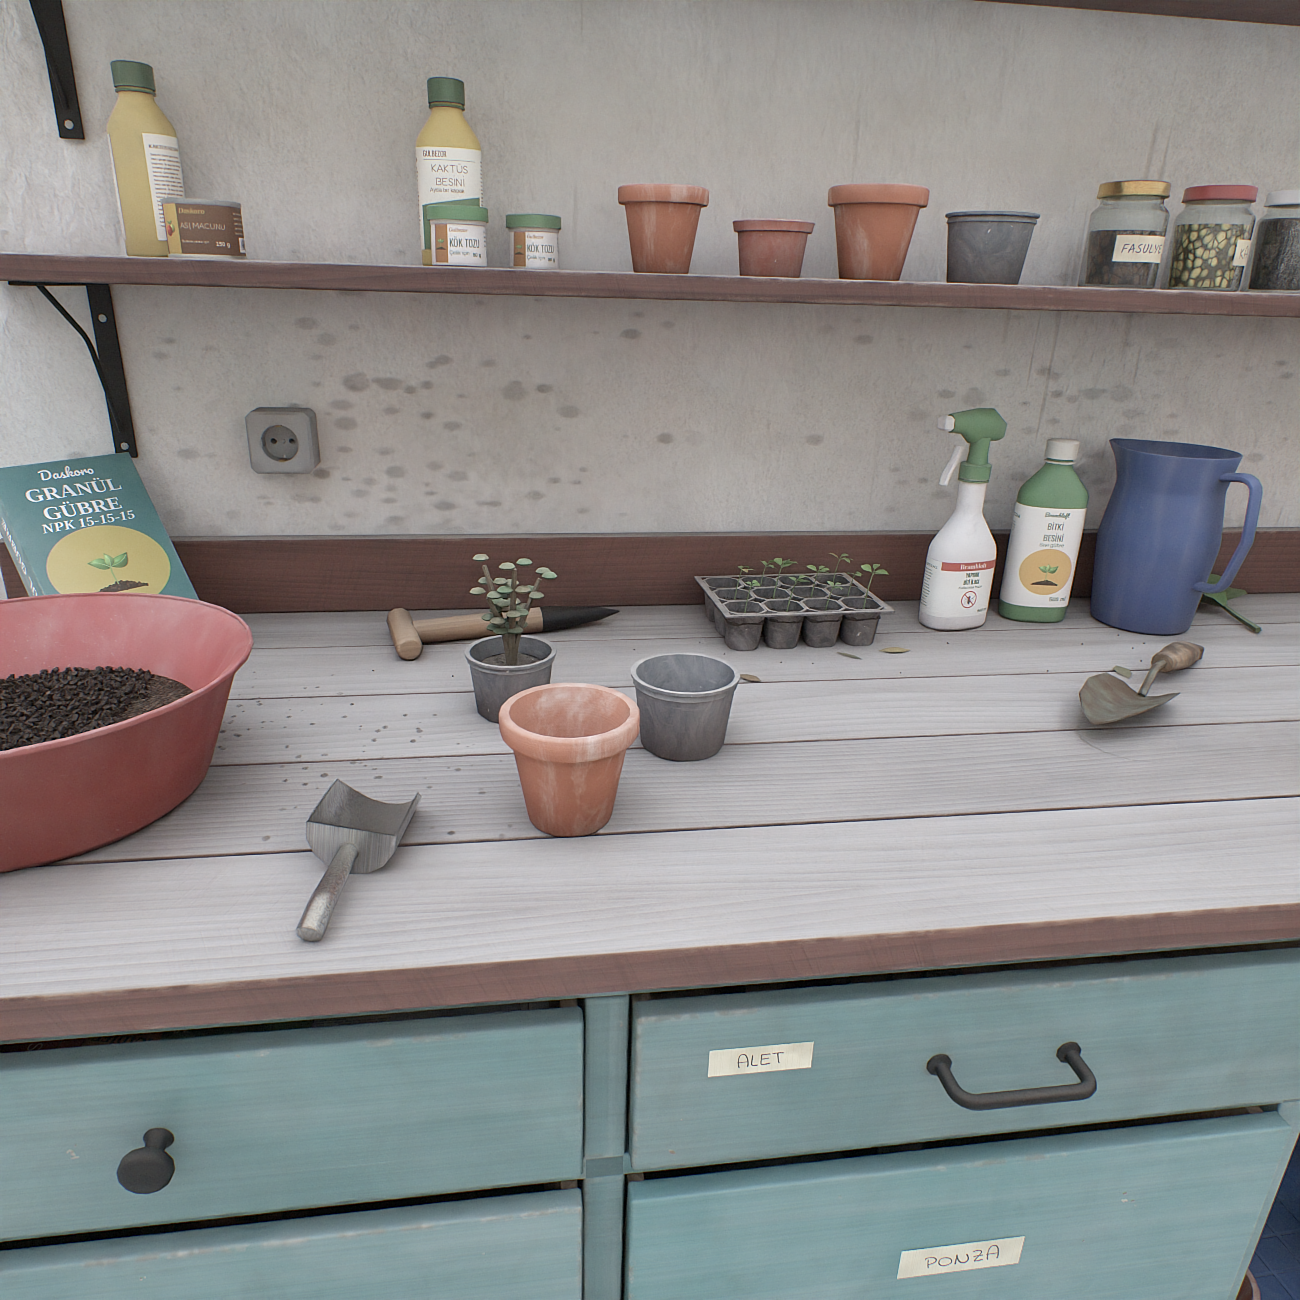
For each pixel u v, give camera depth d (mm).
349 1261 626
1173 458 1027
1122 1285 761
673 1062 603
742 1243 676
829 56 982
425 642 1007
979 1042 636
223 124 927
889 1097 643
